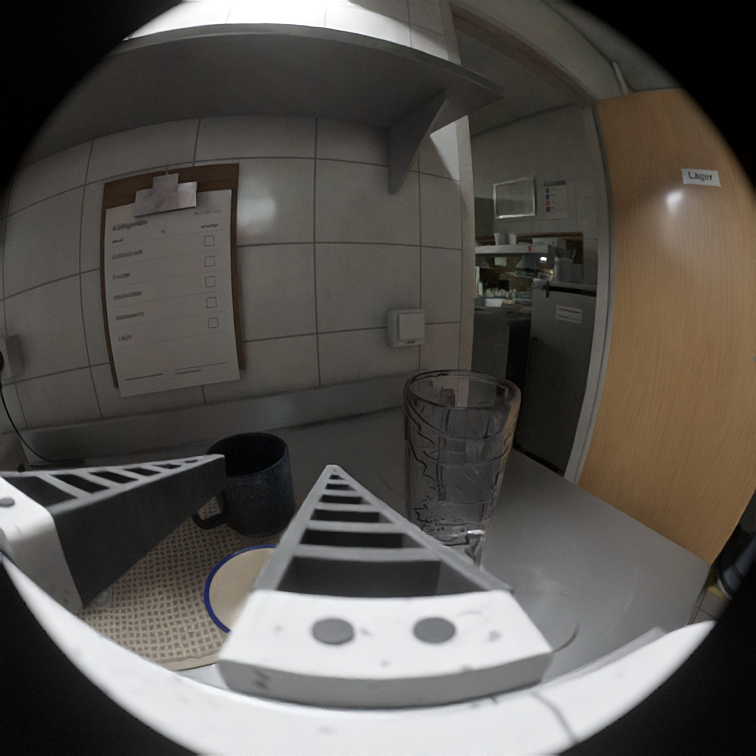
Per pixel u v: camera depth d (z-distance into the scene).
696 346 0.665
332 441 0.483
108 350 0.364
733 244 0.439
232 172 0.380
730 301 0.506
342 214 0.485
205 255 0.401
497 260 7.699
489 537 0.279
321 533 0.051
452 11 0.427
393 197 0.513
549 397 1.568
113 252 0.329
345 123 0.434
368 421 0.551
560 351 1.466
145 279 0.367
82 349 0.346
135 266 0.354
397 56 0.241
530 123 1.750
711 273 0.556
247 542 0.268
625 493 0.963
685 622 0.104
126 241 0.335
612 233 0.930
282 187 0.430
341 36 0.203
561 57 0.581
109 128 0.240
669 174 0.579
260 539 0.274
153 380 0.410
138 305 0.372
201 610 0.179
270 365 0.503
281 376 0.516
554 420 1.548
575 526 0.272
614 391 1.015
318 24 0.326
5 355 0.234
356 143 0.454
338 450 0.457
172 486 0.071
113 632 0.122
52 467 0.311
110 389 0.385
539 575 0.221
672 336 0.753
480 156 2.347
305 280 0.491
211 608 0.140
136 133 0.285
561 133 1.552
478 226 2.615
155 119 0.279
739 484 0.474
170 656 0.126
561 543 0.253
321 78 0.288
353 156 0.460
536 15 0.481
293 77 0.276
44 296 0.286
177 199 0.349
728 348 0.541
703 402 0.650
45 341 0.304
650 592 0.157
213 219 0.390
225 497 0.248
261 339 0.486
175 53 0.153
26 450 0.294
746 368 0.475
